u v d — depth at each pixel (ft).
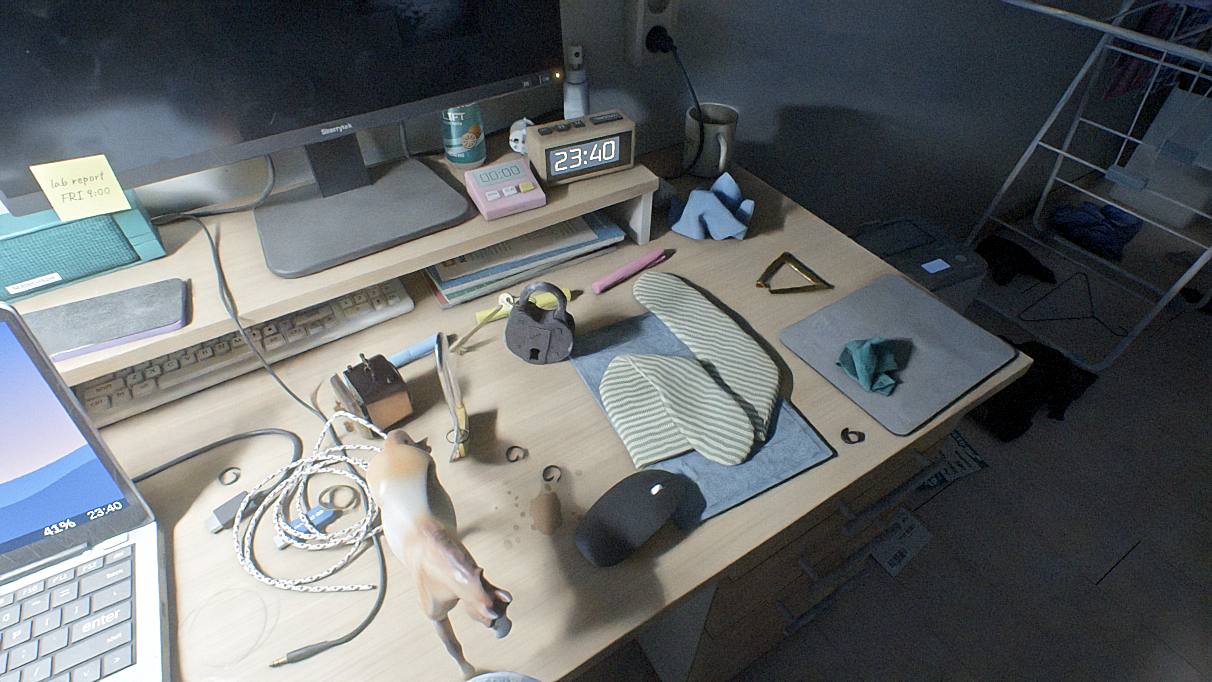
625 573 1.709
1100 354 5.717
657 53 2.979
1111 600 4.074
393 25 1.950
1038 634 3.911
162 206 2.322
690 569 1.721
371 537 1.772
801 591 3.108
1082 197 7.694
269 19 1.759
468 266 2.503
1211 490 4.692
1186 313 6.153
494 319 2.413
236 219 2.302
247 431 2.029
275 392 2.150
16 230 1.856
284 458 1.957
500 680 1.246
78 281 2.019
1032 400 4.985
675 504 1.785
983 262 4.000
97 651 1.486
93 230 1.944
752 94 3.667
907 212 5.699
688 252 2.774
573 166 2.463
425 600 1.315
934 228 4.269
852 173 4.787
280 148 1.954
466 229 2.282
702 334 2.337
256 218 2.239
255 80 1.818
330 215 2.257
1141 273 6.606
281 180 2.500
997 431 4.960
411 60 2.036
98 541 1.682
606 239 2.663
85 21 1.546
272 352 2.237
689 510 1.836
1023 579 4.166
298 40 1.826
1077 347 5.778
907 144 4.971
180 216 2.148
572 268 2.677
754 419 2.050
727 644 2.892
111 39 1.591
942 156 5.412
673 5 2.866
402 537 1.375
